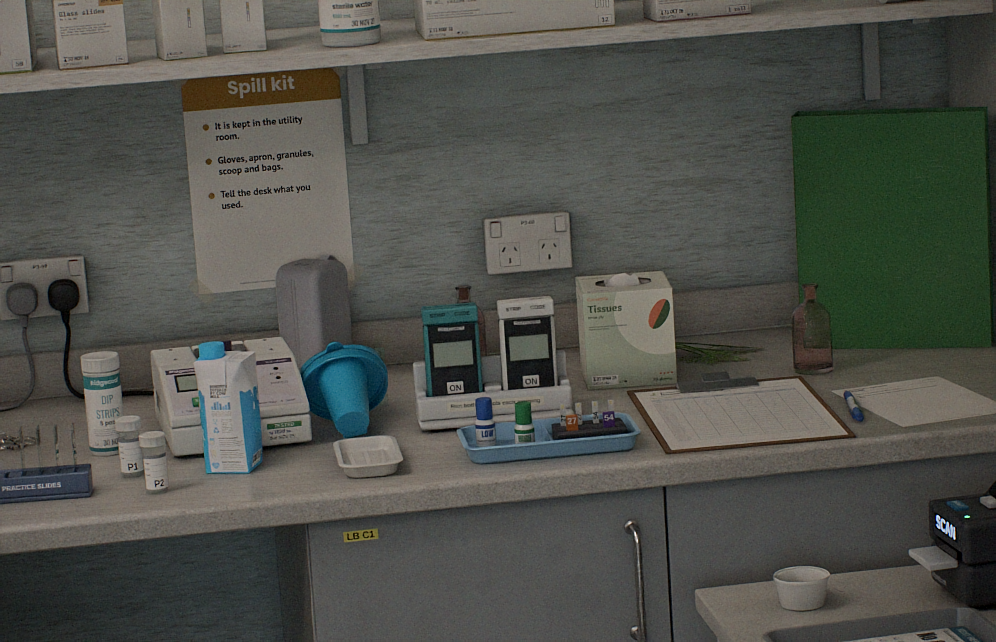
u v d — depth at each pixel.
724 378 3.777
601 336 3.799
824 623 3.129
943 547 3.263
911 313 3.918
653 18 3.741
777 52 4.049
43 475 3.443
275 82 3.950
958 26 4.023
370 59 3.660
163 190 3.956
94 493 3.466
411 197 4.009
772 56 4.049
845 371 3.824
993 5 3.865
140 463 3.528
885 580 3.346
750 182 4.079
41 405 3.926
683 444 3.500
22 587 4.030
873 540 3.534
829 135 3.891
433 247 4.027
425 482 3.421
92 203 3.944
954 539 3.226
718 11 3.742
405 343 4.029
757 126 4.065
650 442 3.533
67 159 3.928
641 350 3.805
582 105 4.022
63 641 4.053
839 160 3.895
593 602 3.494
